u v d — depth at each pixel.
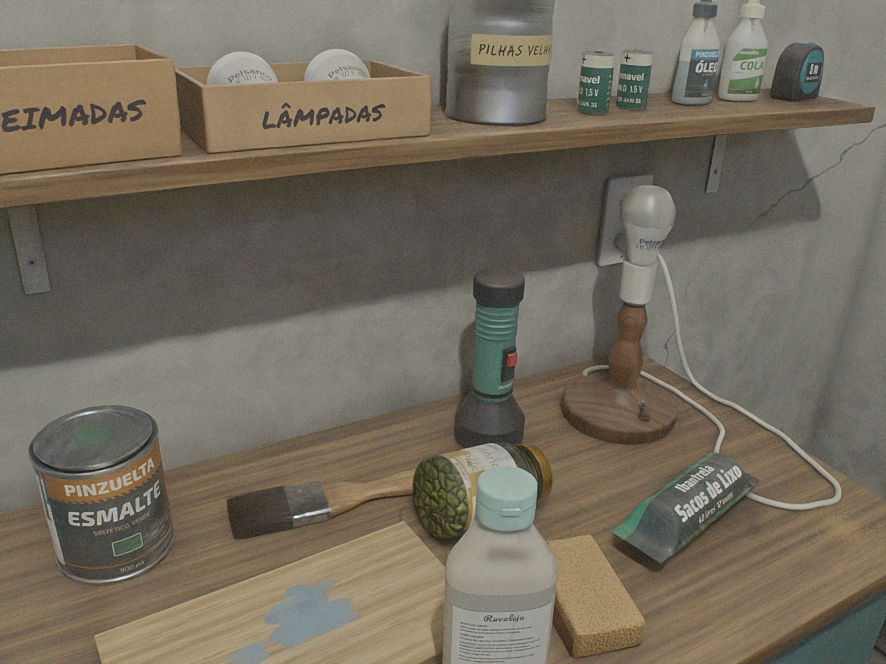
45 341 0.700
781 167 1.124
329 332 0.850
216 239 0.744
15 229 0.646
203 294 0.759
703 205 1.071
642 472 0.834
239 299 0.781
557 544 0.681
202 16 0.658
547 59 0.707
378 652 0.582
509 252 0.931
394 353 0.905
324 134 0.609
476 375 0.841
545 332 1.015
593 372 1.039
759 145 1.081
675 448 0.878
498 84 0.693
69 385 0.727
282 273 0.793
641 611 0.651
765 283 1.217
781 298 1.256
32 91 0.496
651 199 0.805
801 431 1.465
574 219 0.962
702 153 1.030
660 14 0.903
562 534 0.739
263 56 0.697
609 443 0.884
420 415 0.926
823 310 1.335
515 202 0.906
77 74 0.506
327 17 0.712
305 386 0.862
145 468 0.643
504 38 0.675
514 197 0.902
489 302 0.789
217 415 0.821
